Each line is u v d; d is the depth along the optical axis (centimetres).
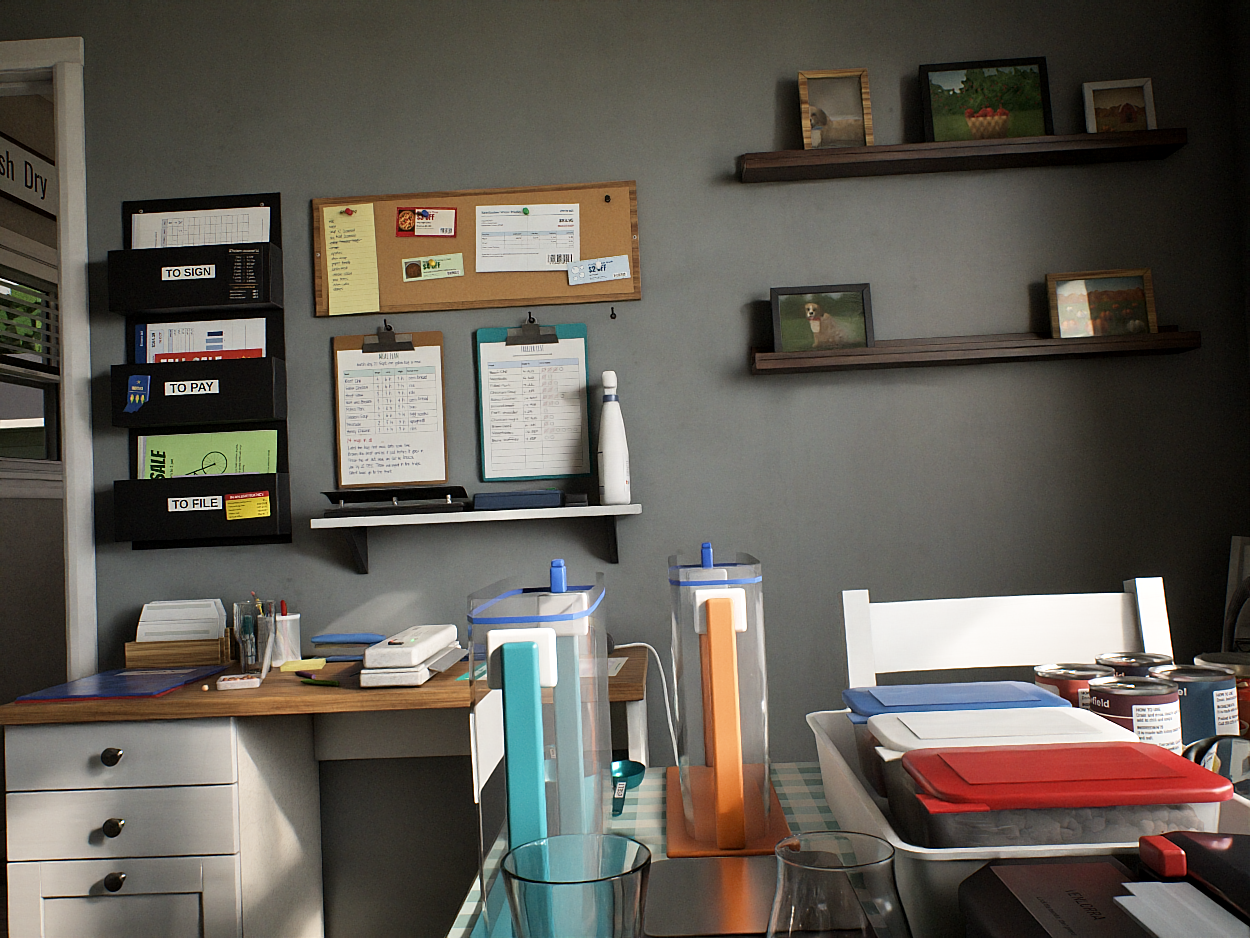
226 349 224.3
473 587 221.1
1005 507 217.3
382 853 219.7
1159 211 218.4
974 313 219.1
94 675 204.0
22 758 178.9
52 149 397.3
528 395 221.0
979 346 208.9
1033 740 78.5
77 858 177.8
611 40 224.5
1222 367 216.6
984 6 221.6
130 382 217.8
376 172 225.5
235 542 223.1
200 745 177.7
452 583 221.3
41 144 390.3
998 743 78.0
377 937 219.0
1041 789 65.7
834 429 219.3
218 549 223.6
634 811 103.8
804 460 219.3
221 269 218.3
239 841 178.9
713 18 223.8
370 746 216.2
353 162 225.8
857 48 222.3
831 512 218.7
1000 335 217.4
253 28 227.8
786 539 218.9
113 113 228.3
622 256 221.1
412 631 201.7
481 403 221.3
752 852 89.1
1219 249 217.6
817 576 218.3
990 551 217.1
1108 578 215.9
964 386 218.6
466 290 222.3
